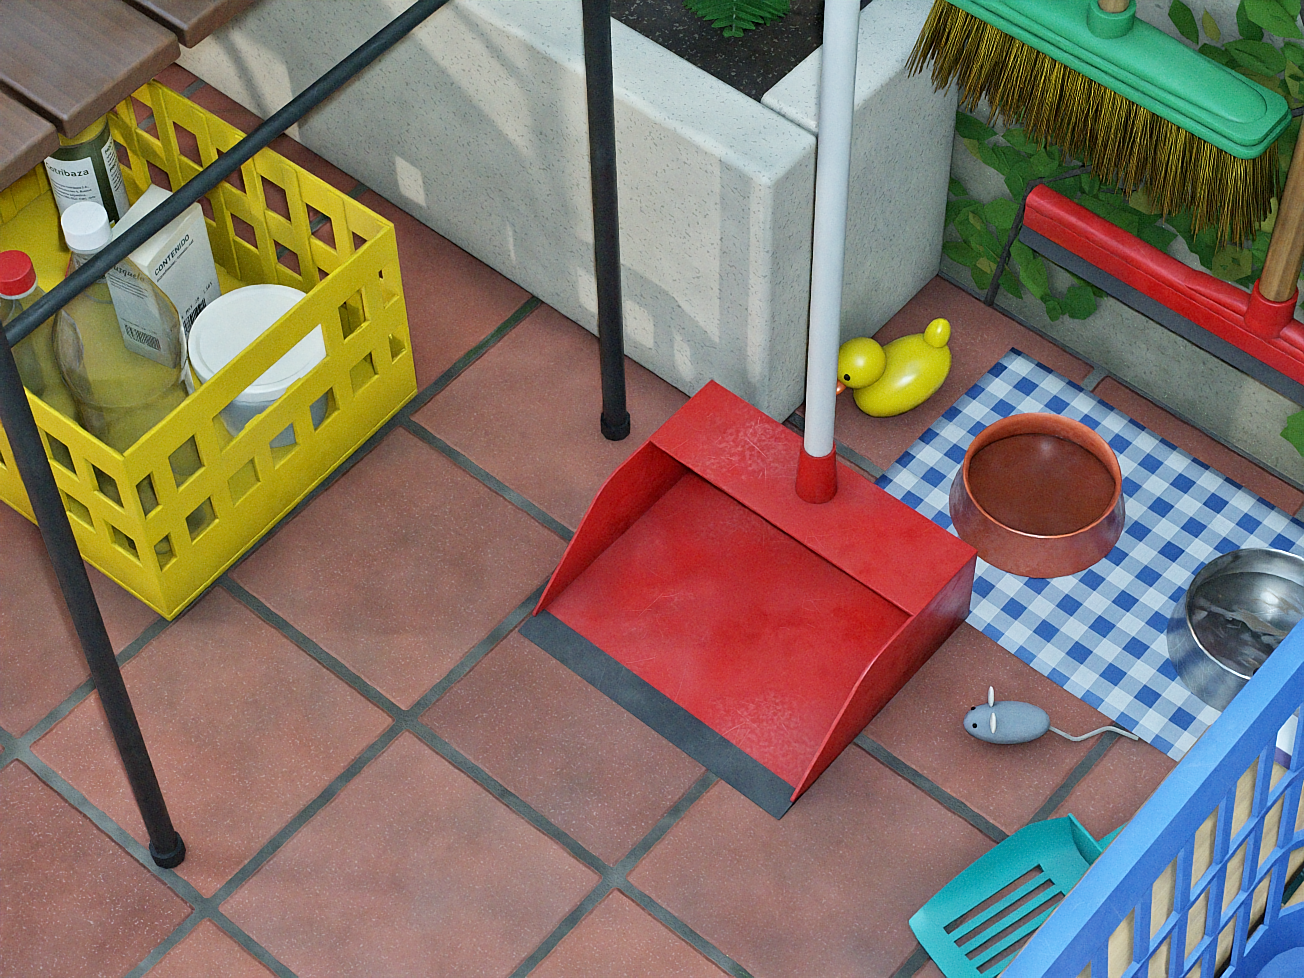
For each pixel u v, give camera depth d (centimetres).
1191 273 181.0
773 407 197.0
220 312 196.7
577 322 206.6
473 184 203.6
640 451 188.8
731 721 183.9
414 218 214.8
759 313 187.2
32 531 195.6
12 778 182.3
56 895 176.6
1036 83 175.4
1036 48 172.2
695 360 197.6
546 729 184.1
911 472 197.6
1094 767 181.5
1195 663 183.6
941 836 178.3
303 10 204.2
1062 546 189.3
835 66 151.2
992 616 189.4
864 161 186.1
